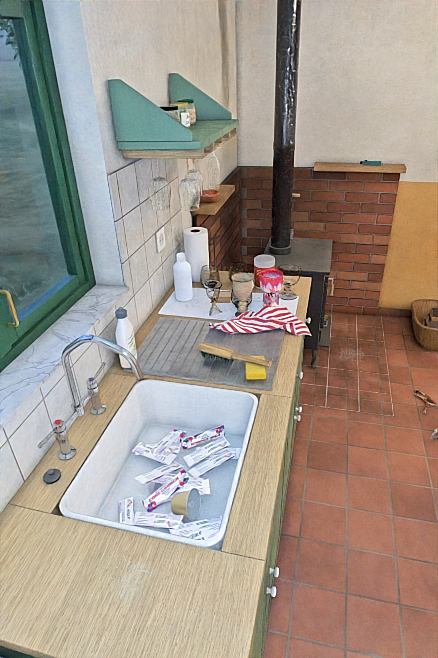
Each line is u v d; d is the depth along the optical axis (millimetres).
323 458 2294
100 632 806
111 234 1482
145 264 1724
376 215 3117
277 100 2359
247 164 3178
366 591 1710
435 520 1961
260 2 2659
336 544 1884
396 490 2107
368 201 3075
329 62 2733
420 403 2624
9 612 840
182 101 1631
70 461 1164
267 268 1939
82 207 1456
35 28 1161
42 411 1156
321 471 2222
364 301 3466
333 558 1831
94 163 1366
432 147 2835
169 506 1252
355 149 2954
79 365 1316
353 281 3405
